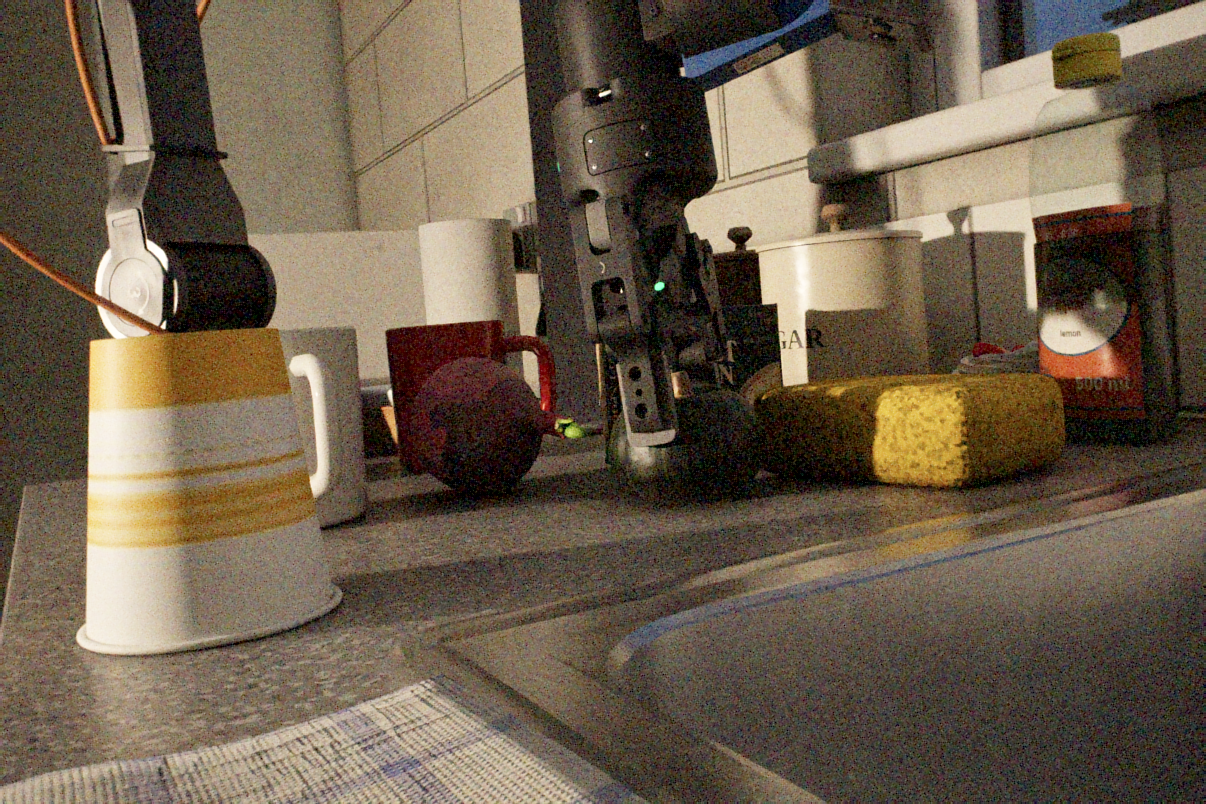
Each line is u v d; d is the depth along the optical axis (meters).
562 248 1.153
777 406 0.533
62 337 1.964
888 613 0.331
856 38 0.493
